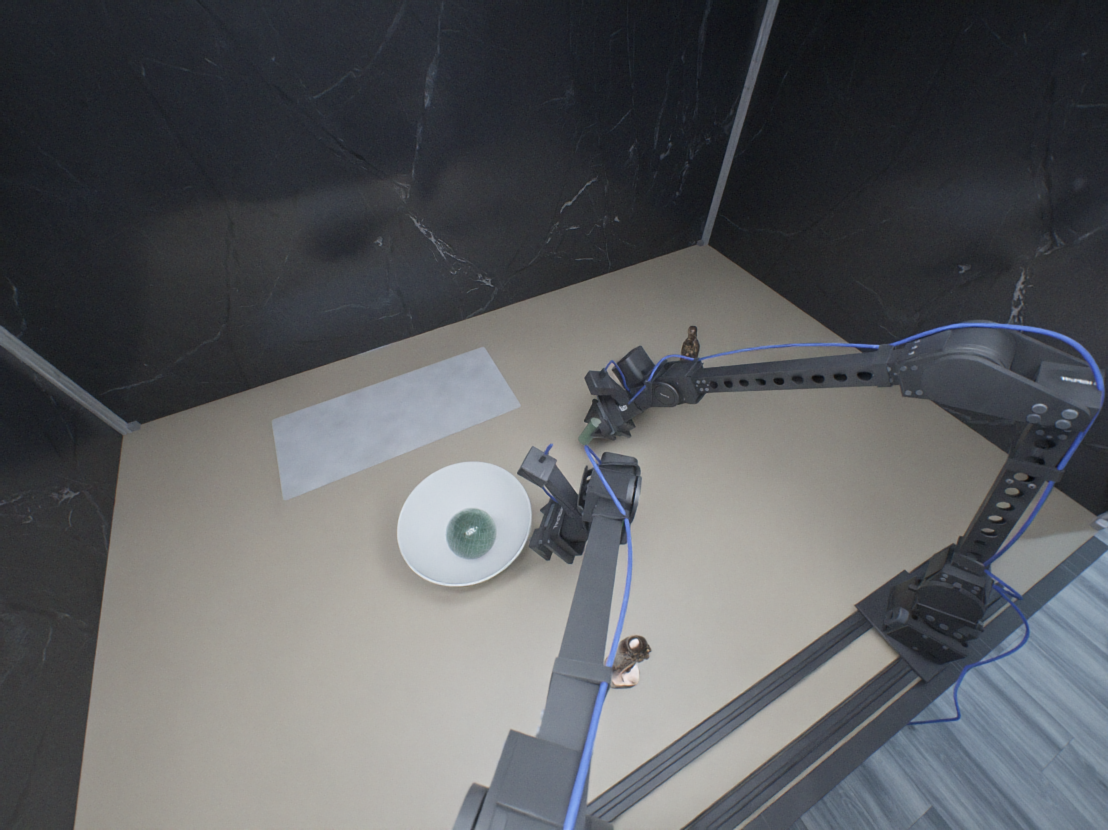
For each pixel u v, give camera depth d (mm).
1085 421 406
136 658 773
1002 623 793
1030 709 1457
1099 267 787
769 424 1083
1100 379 411
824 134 1114
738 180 1392
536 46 933
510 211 1172
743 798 624
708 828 608
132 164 771
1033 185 822
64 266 825
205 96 755
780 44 1127
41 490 806
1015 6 761
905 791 1331
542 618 806
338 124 868
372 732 701
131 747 693
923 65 896
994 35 795
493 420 1102
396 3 785
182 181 818
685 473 997
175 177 810
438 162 1003
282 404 1144
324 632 796
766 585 838
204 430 1093
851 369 550
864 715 682
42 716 654
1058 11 722
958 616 641
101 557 874
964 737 1412
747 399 1135
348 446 1054
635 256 1508
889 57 940
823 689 730
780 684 710
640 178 1292
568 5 908
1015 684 1502
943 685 734
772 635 783
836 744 684
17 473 773
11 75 646
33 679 663
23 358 879
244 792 657
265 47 747
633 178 1281
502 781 215
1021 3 754
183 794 656
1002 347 444
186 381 1085
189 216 860
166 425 1105
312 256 1018
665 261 1545
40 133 698
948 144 908
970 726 1430
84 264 836
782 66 1143
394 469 1014
